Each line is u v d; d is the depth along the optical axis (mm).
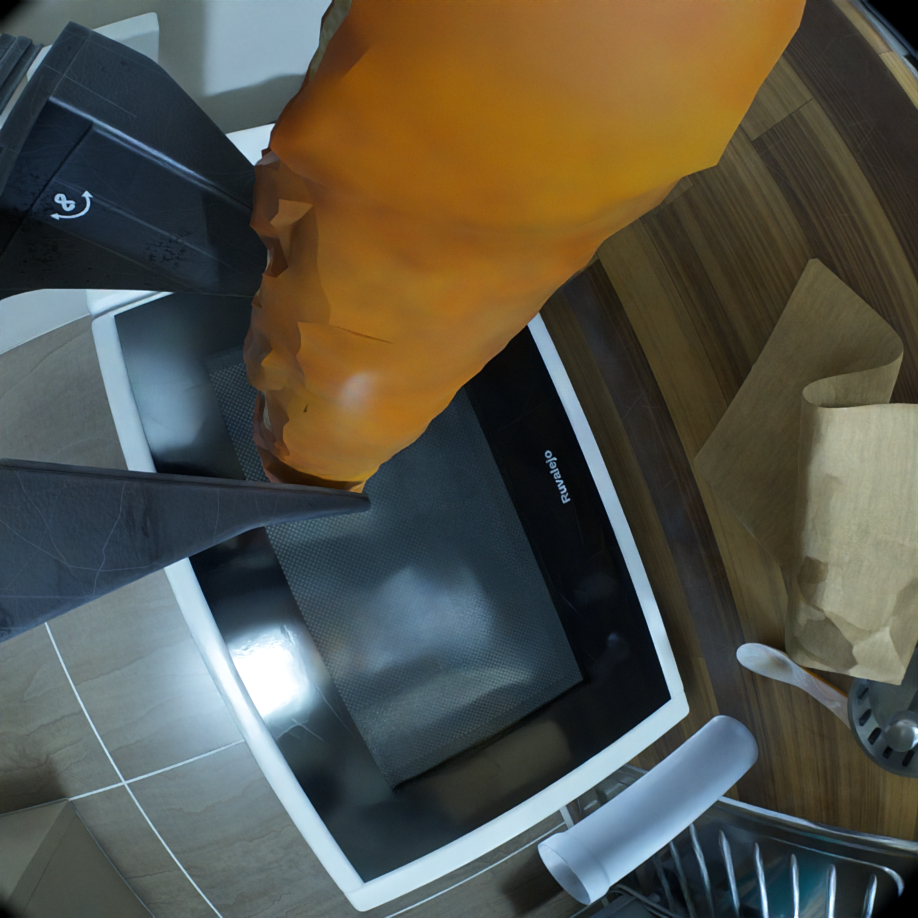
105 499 64
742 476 252
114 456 540
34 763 438
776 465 230
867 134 133
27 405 509
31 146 61
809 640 192
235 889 488
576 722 302
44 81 51
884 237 149
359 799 255
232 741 531
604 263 295
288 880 513
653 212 249
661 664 330
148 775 489
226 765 523
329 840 245
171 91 71
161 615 531
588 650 312
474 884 583
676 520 317
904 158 124
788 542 243
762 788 299
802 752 261
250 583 258
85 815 447
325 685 261
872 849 200
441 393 52
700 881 403
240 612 254
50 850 335
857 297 170
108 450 539
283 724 250
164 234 92
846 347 182
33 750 442
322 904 517
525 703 320
